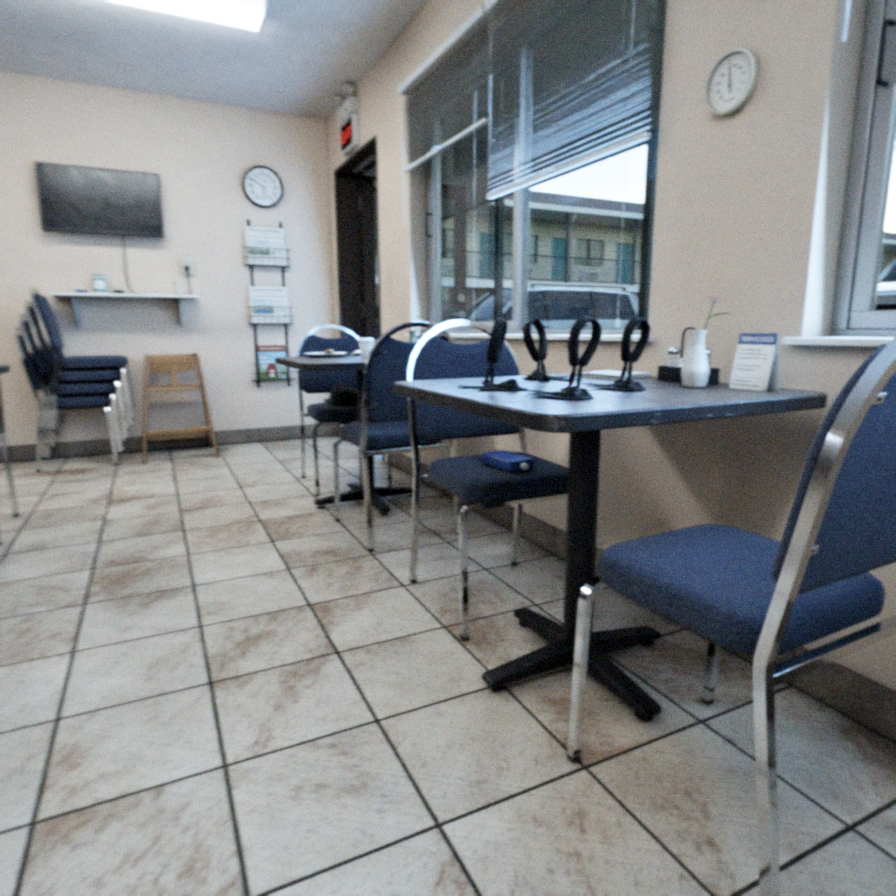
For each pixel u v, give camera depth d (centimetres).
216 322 459.3
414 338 296.5
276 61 368.8
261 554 242.8
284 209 467.3
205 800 115.8
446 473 184.1
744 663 162.4
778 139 143.6
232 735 134.3
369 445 247.9
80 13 312.2
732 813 112.2
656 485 188.6
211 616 190.3
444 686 152.5
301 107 445.1
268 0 300.6
